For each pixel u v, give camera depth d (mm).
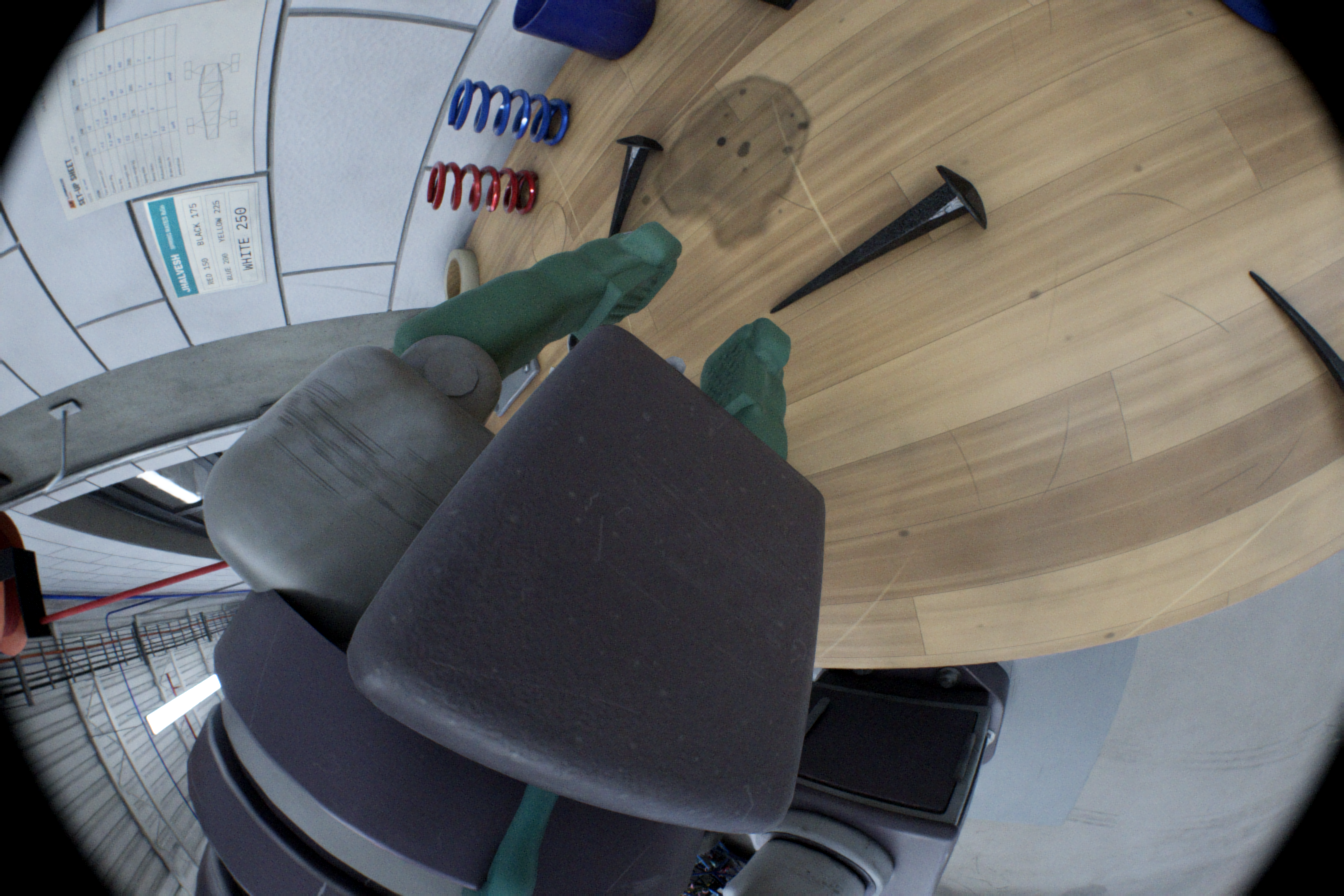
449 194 445
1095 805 524
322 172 290
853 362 205
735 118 211
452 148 372
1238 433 63
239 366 478
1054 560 143
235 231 262
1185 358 82
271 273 365
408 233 473
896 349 187
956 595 184
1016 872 687
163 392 356
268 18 88
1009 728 282
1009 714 283
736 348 133
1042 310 131
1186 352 81
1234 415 64
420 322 62
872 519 215
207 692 1775
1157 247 81
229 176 197
